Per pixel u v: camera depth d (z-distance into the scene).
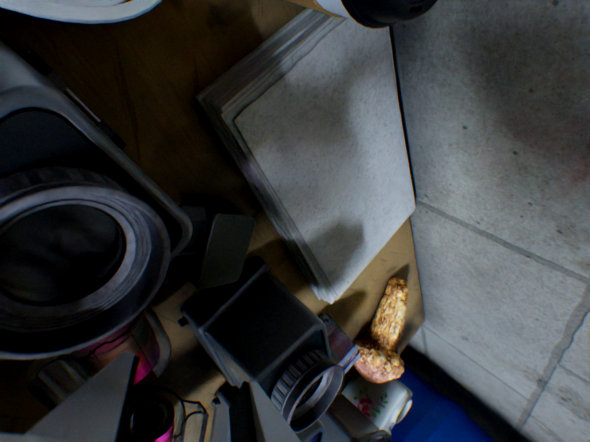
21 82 0.100
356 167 0.314
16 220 0.100
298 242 0.309
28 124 0.102
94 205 0.111
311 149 0.268
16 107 0.098
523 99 0.260
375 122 0.305
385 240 0.407
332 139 0.279
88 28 0.170
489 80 0.268
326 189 0.298
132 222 0.120
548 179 0.292
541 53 0.231
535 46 0.231
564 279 0.360
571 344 0.430
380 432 0.470
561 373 0.494
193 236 0.232
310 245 0.316
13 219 0.098
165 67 0.199
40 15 0.130
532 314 0.443
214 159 0.243
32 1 0.128
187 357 0.306
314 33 0.229
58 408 0.087
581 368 0.452
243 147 0.229
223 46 0.215
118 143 0.190
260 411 0.118
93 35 0.172
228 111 0.211
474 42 0.256
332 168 0.293
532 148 0.282
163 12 0.187
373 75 0.278
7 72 0.105
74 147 0.112
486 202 0.361
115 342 0.198
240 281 0.285
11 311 0.108
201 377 0.329
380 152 0.328
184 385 0.318
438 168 0.377
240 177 0.264
